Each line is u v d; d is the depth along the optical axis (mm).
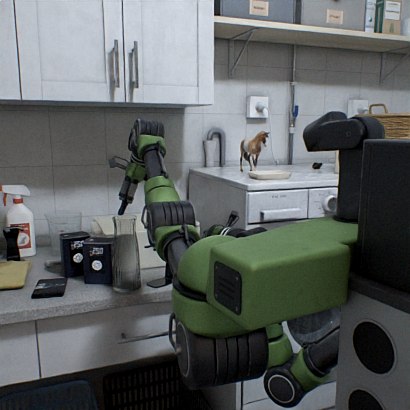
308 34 1707
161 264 1419
